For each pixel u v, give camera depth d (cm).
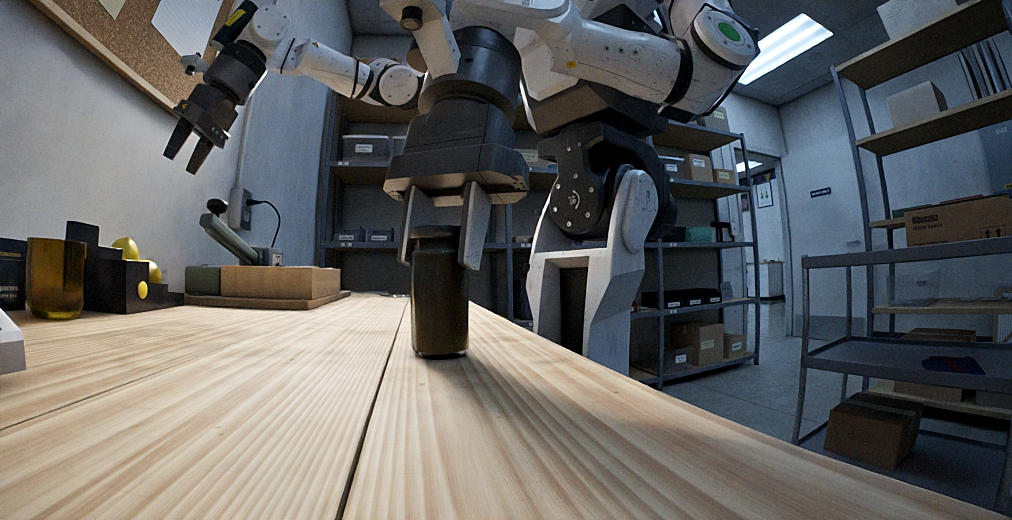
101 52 33.6
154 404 10.8
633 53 32.0
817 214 291.2
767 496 6.2
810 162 296.9
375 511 7.3
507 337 33.5
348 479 8.9
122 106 43.6
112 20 34.2
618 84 35.1
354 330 36.5
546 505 7.8
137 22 40.7
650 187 52.4
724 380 222.4
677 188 261.9
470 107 27.5
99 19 31.1
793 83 290.9
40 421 5.8
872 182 236.3
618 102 50.0
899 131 111.1
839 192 263.6
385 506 7.6
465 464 10.1
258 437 10.4
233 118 49.0
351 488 8.3
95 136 37.7
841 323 255.4
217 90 42.5
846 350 94.3
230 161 91.3
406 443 11.5
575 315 53.6
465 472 9.6
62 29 25.1
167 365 16.5
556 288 55.7
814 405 146.4
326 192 192.5
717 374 238.7
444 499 8.1
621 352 50.0
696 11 36.0
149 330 25.1
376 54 254.4
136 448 7.2
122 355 16.1
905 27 95.5
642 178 50.9
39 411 6.3
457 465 10.1
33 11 19.0
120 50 38.4
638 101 52.6
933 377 48.4
